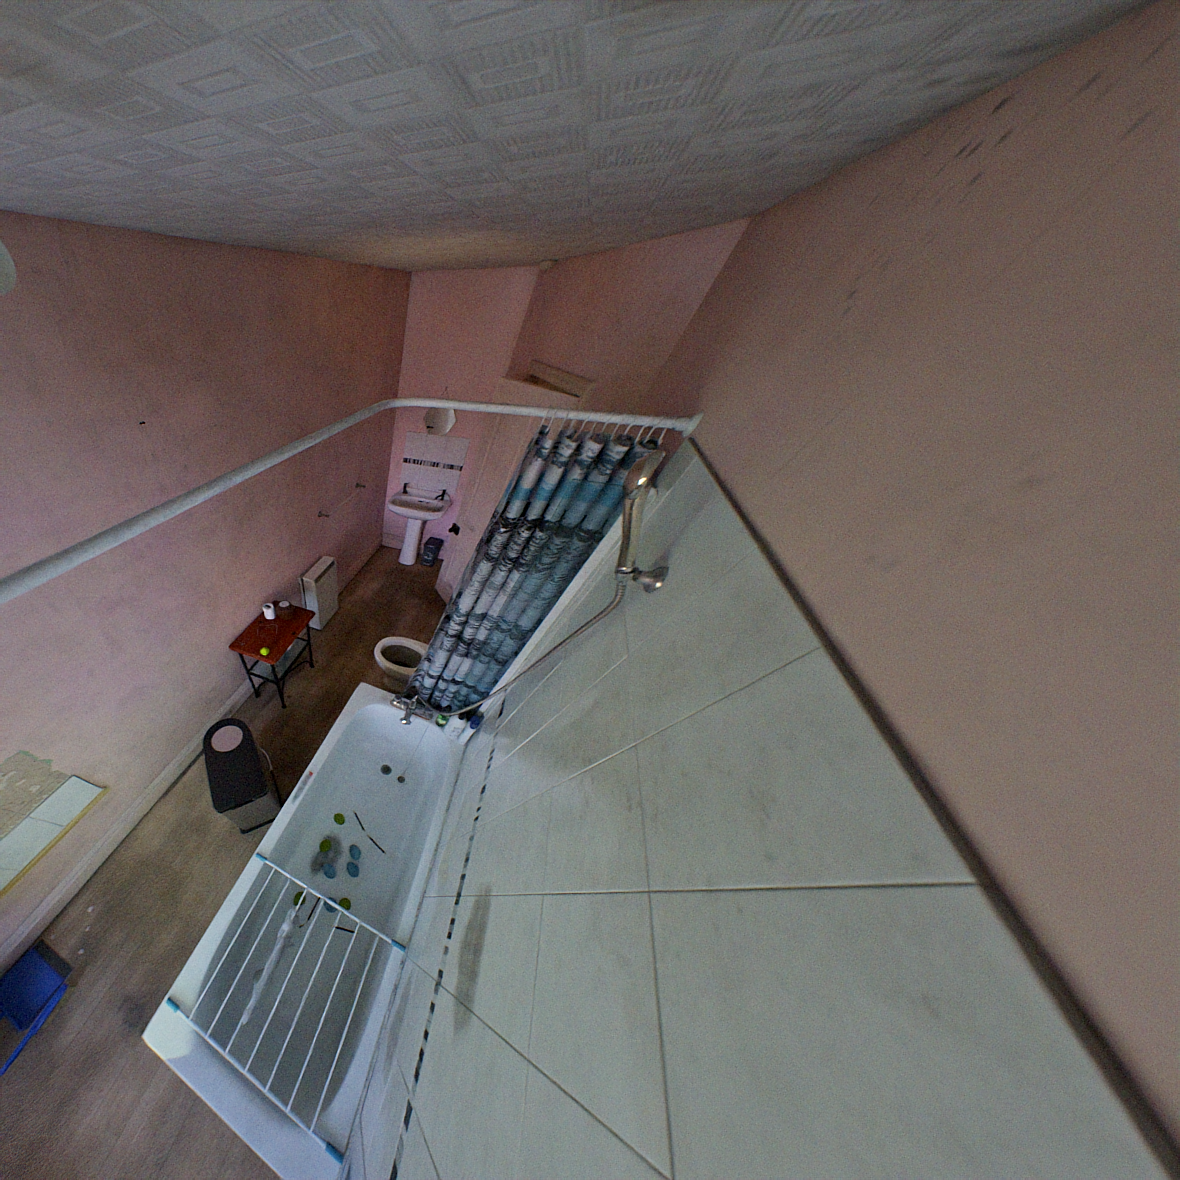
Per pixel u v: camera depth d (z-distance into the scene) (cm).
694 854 33.1
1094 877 15.3
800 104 39.6
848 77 34.8
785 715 30.1
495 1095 46.2
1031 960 15.5
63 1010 149.3
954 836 19.1
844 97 38.3
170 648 174.8
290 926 126.7
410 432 322.9
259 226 96.7
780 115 41.9
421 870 141.0
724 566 45.9
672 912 32.8
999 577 21.9
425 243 129.0
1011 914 16.7
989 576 22.4
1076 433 21.3
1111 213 23.9
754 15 27.0
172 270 110.8
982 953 16.6
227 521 176.5
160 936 166.5
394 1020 104.1
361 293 203.5
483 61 31.7
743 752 32.5
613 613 73.2
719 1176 22.2
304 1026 135.4
